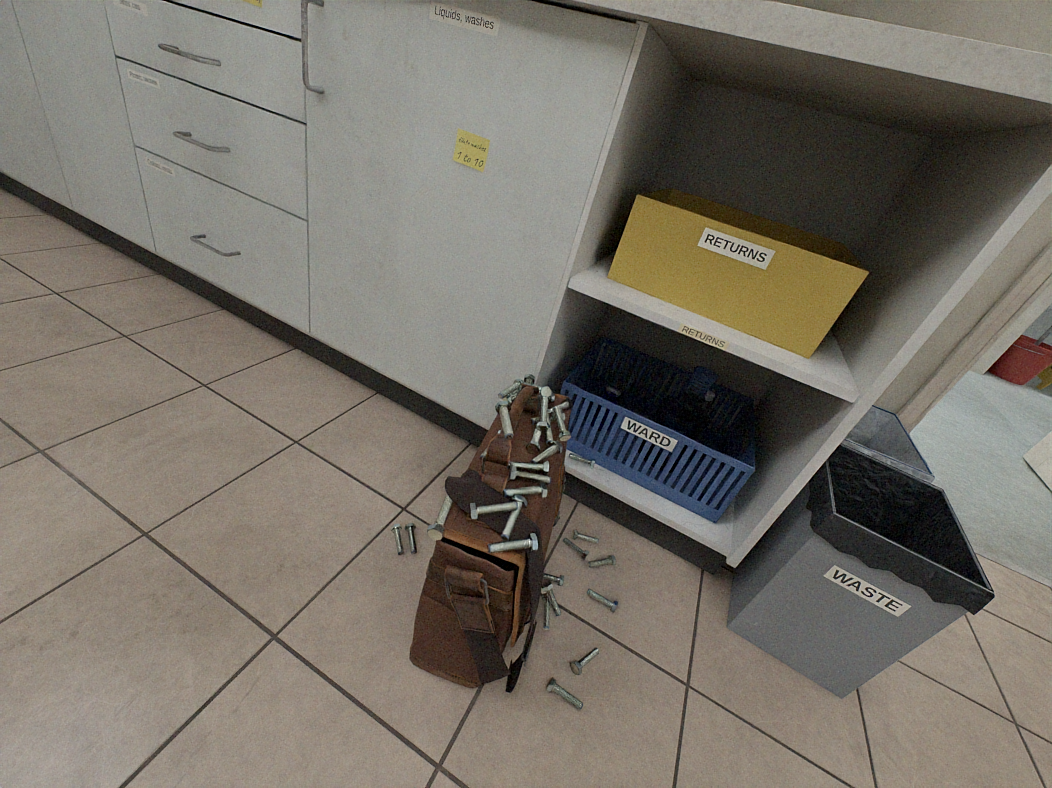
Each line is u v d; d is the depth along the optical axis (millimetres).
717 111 968
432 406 1117
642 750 650
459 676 642
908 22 803
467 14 660
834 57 490
